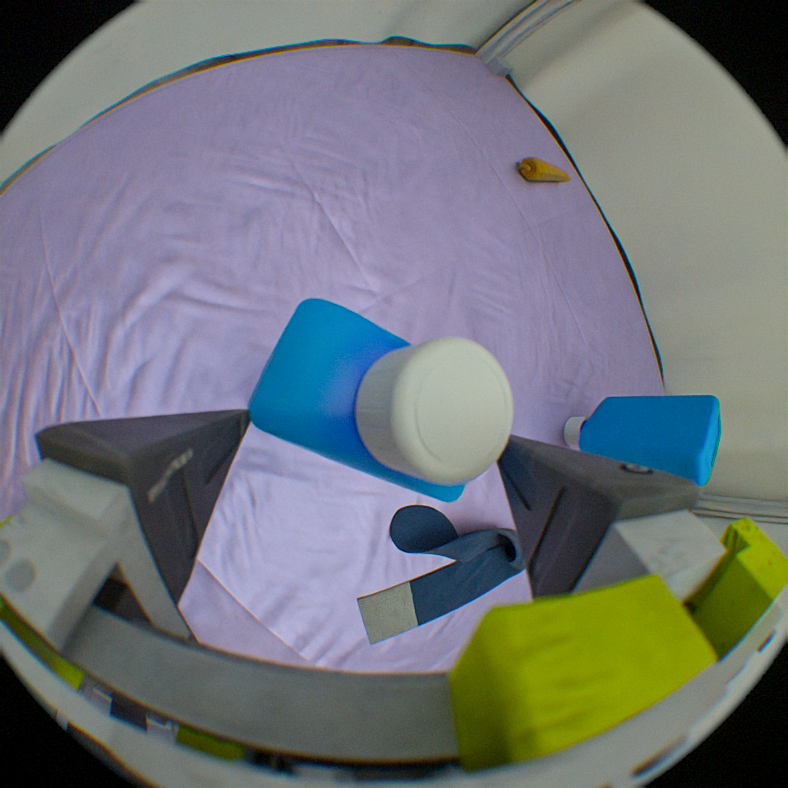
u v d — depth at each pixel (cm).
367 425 8.0
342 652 23.2
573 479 5.5
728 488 41.4
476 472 7.4
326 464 23.6
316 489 23.2
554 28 22.7
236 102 20.2
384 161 26.1
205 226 20.1
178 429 5.7
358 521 24.4
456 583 27.7
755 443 32.5
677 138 22.6
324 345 9.4
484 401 7.5
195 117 18.8
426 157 28.0
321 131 23.7
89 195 15.4
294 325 9.6
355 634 23.8
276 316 22.4
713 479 44.9
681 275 36.6
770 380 26.8
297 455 22.8
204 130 19.3
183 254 19.5
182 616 18.1
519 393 31.2
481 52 32.4
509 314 31.0
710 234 28.1
